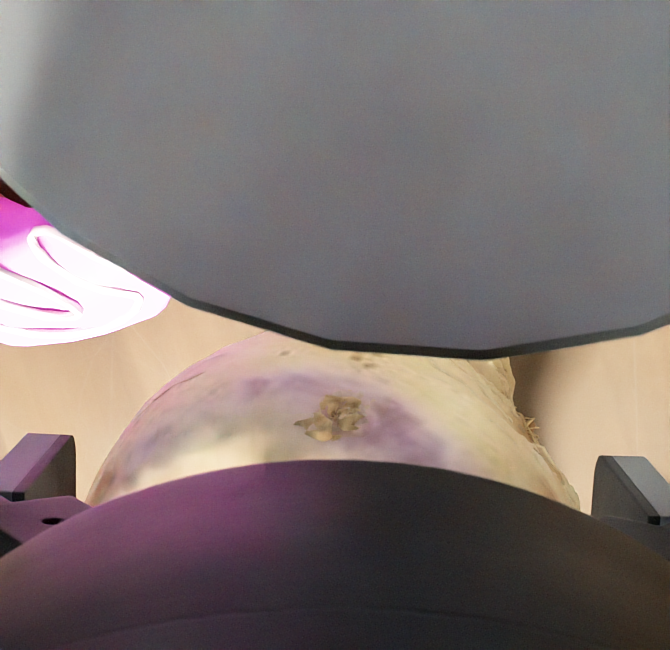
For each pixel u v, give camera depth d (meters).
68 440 0.207
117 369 0.350
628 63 0.086
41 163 0.094
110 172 0.093
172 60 0.092
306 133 0.091
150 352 0.348
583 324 0.088
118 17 0.092
